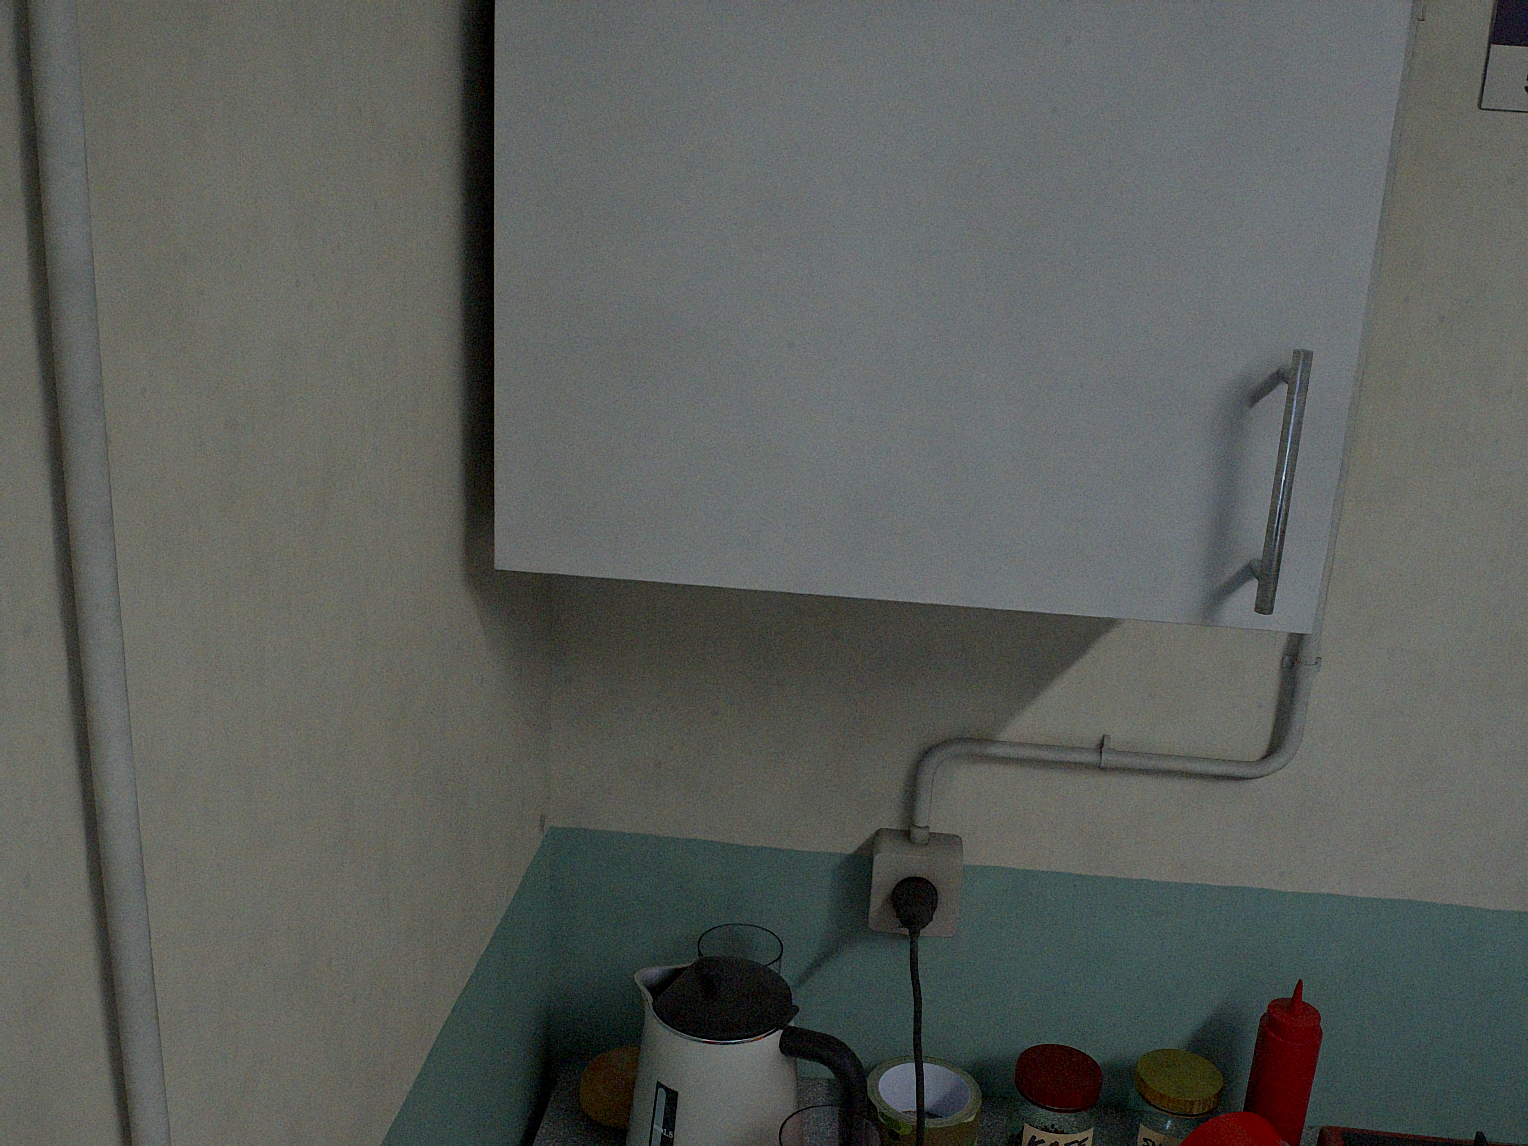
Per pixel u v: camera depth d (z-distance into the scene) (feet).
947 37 2.975
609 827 4.688
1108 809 4.492
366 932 3.031
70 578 1.823
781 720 4.520
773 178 3.092
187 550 2.129
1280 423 3.128
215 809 2.284
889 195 3.078
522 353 3.258
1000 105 3.002
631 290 3.192
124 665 1.832
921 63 2.995
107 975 1.983
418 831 3.335
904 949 4.705
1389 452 4.092
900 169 3.060
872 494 3.267
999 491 3.235
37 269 1.697
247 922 2.435
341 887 2.867
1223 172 2.993
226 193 2.157
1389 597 4.211
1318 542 3.193
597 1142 4.511
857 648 4.426
